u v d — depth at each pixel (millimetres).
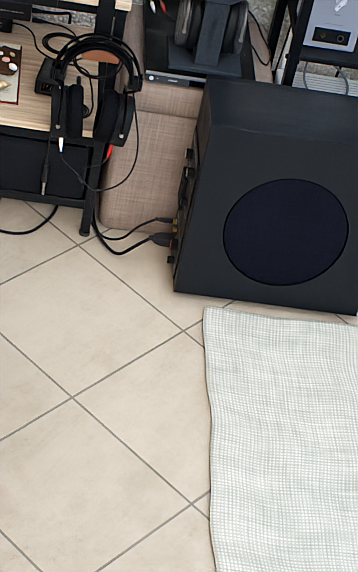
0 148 2810
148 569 2319
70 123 2671
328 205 2705
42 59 2947
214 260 2785
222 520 2415
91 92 2882
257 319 2827
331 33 2793
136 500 2425
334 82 3028
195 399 2636
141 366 2678
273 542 2402
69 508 2386
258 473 2516
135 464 2487
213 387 2658
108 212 2949
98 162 2828
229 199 2695
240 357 2735
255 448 2560
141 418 2575
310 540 2420
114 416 2566
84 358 2667
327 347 2804
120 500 2419
